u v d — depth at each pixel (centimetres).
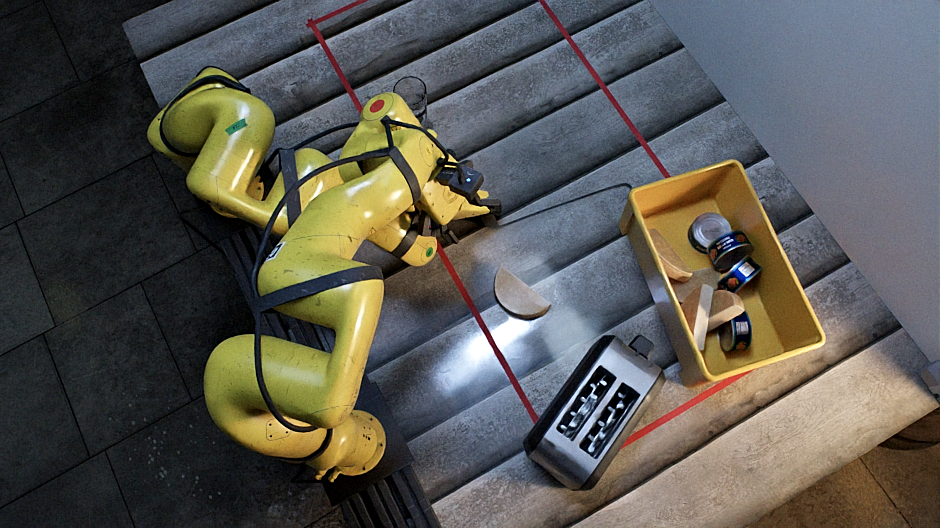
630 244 145.3
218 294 232.4
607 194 149.2
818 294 140.7
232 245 144.0
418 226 114.6
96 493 212.3
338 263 74.5
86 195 245.8
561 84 158.5
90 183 247.7
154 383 223.0
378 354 139.0
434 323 140.8
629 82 158.2
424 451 132.6
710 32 149.0
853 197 132.7
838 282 141.5
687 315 134.1
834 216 140.8
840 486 207.5
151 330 228.9
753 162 150.8
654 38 161.9
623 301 141.3
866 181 127.3
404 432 133.9
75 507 211.1
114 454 216.0
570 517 128.0
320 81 160.4
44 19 271.4
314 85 160.1
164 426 218.4
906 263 128.2
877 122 117.9
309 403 72.3
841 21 114.3
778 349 137.0
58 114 257.0
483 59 161.3
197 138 100.6
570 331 139.5
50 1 274.2
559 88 158.2
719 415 133.4
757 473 129.7
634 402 121.3
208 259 236.6
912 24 102.2
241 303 231.1
